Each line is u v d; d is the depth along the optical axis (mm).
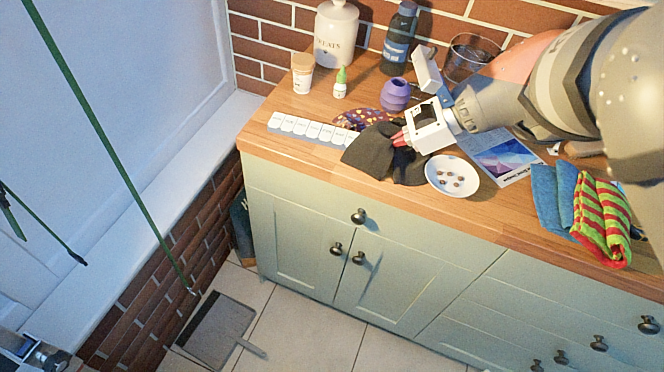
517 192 723
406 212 750
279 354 1330
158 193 1025
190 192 1034
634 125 215
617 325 751
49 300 820
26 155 681
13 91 618
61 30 660
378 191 712
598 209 651
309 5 980
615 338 782
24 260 736
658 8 213
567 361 885
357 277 1058
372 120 824
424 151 682
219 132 1190
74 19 676
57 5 636
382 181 718
